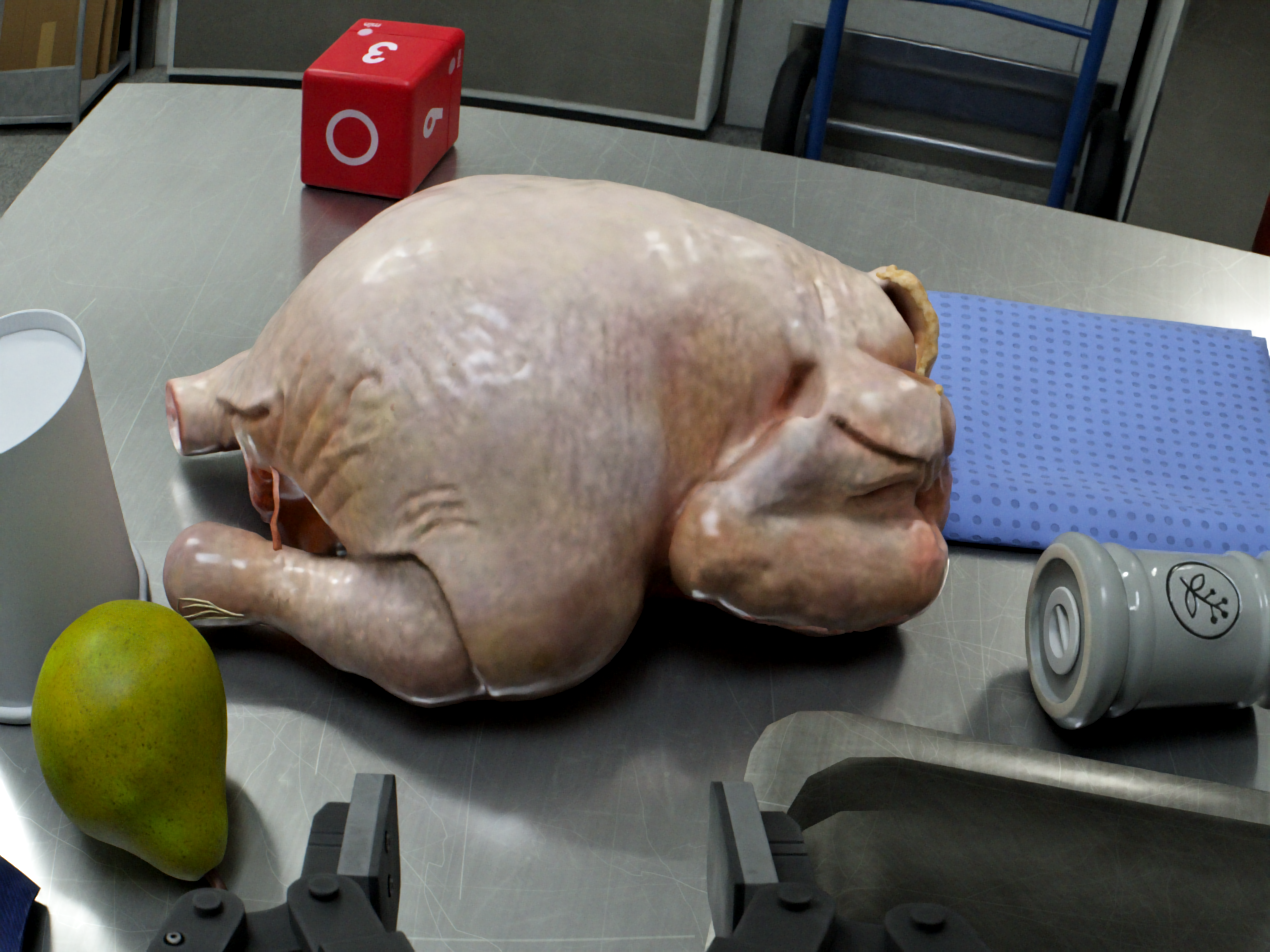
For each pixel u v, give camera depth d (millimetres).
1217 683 520
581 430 443
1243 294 741
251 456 465
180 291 579
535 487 438
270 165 654
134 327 558
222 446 502
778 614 497
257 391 446
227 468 520
